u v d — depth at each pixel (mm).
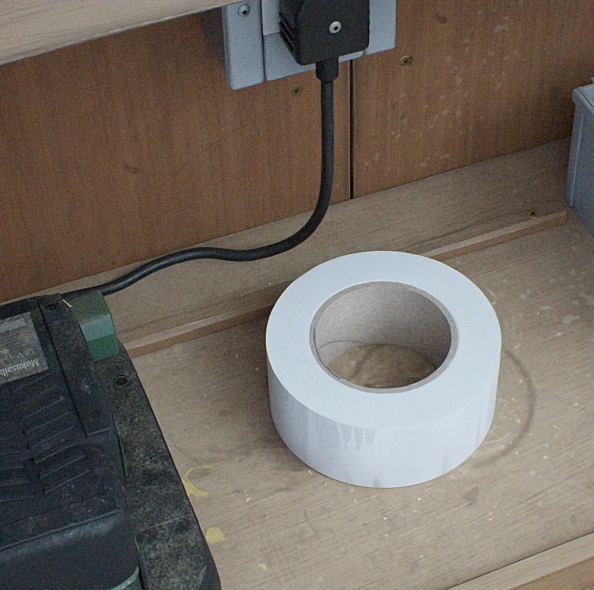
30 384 587
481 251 795
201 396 729
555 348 746
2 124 706
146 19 418
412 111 803
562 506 678
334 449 677
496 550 662
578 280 779
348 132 795
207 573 612
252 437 711
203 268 791
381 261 732
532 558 649
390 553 663
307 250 798
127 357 694
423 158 829
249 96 754
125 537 552
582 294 772
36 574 542
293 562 660
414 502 682
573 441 704
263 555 663
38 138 720
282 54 681
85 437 569
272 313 709
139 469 647
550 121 848
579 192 801
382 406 668
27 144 720
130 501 635
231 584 653
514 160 846
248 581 654
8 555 532
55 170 736
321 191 733
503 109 828
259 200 802
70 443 565
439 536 668
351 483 689
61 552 539
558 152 851
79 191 751
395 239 803
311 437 681
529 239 801
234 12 655
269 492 688
